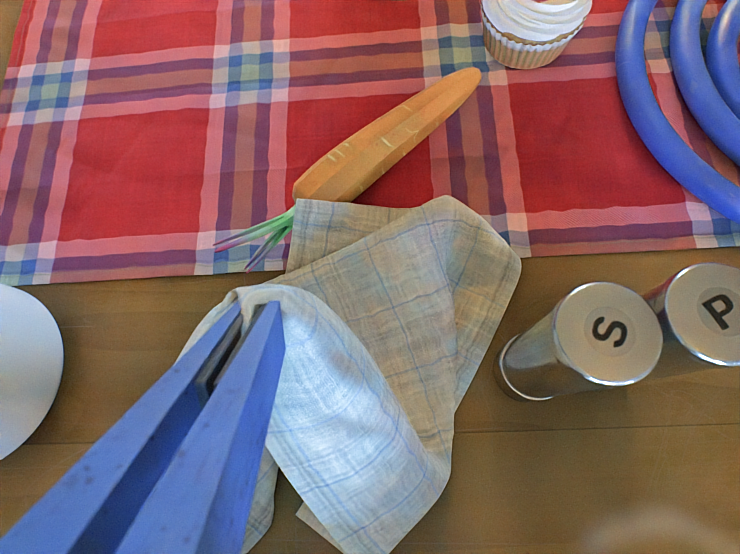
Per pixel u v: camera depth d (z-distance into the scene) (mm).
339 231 262
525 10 264
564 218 270
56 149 314
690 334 137
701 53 278
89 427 255
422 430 236
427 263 239
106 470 63
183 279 278
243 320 104
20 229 297
